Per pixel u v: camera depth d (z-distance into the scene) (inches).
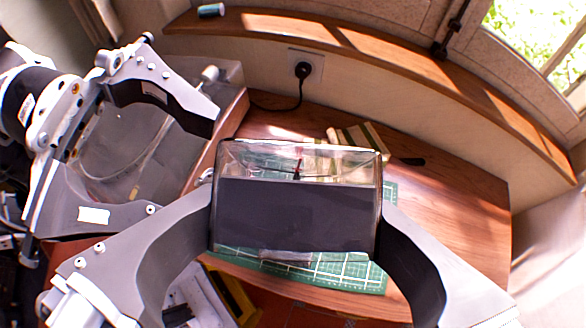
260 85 21.36
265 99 20.40
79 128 3.15
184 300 21.41
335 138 17.30
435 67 12.97
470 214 15.77
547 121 11.46
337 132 18.38
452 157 18.41
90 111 3.29
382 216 3.63
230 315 21.89
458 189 16.87
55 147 2.83
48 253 34.50
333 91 18.92
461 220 15.54
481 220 15.48
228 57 18.72
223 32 14.45
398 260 3.23
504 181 17.46
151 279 2.18
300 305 38.14
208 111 4.28
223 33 14.55
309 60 16.18
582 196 9.15
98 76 3.43
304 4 14.93
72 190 2.41
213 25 14.35
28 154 2.93
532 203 18.33
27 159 3.05
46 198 2.02
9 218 3.22
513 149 14.05
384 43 13.68
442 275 2.21
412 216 15.74
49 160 2.27
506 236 14.60
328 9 14.75
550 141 11.33
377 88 16.65
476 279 2.03
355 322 36.46
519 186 17.49
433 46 13.42
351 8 13.79
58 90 2.30
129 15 14.57
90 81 3.35
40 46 8.16
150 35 4.44
